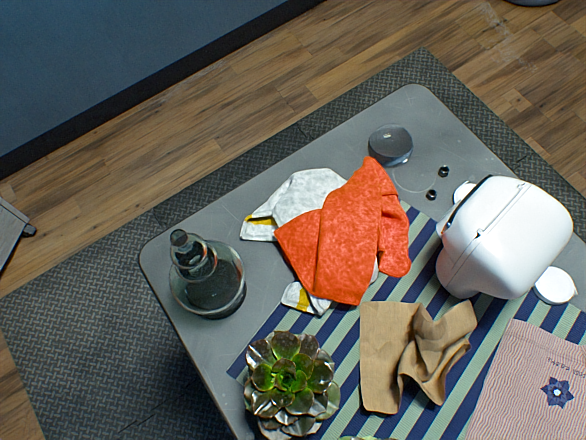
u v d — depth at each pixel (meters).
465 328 0.623
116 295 1.646
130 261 1.693
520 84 1.891
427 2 2.094
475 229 0.558
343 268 0.655
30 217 1.802
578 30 1.977
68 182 1.852
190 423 1.467
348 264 0.657
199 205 1.763
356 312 0.687
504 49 1.964
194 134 1.901
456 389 0.637
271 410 0.542
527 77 1.902
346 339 0.672
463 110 1.849
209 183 1.797
